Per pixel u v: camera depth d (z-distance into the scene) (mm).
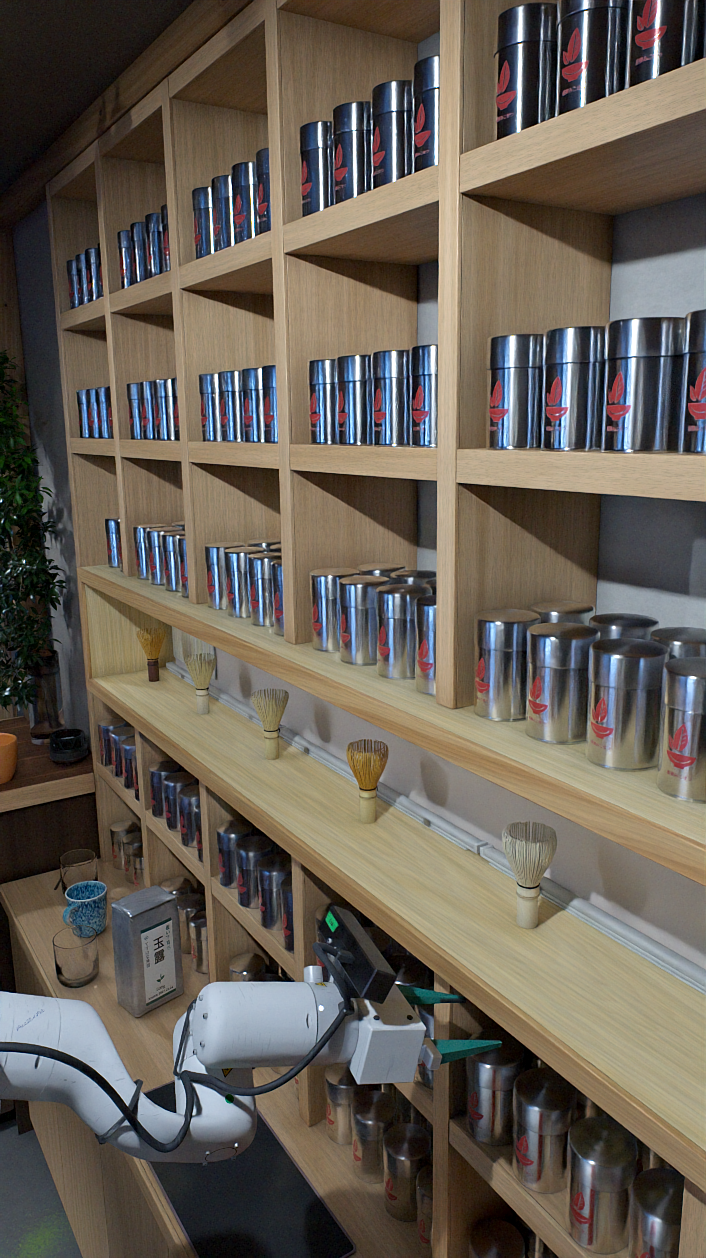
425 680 1021
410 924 1014
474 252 879
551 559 1007
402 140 959
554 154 752
